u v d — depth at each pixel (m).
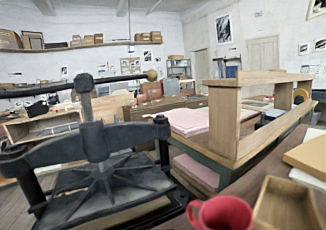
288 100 0.773
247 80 0.425
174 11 5.203
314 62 2.329
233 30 3.850
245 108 1.152
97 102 2.419
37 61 3.540
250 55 3.620
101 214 0.362
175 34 5.776
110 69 4.811
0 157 0.326
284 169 0.375
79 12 3.816
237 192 0.333
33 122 1.856
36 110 1.634
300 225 0.214
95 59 4.481
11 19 3.149
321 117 2.393
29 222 1.095
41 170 1.694
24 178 0.357
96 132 0.441
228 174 0.522
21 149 0.346
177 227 0.256
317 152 0.376
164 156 0.615
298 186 0.255
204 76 5.658
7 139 1.521
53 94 3.967
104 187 0.472
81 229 0.376
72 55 4.056
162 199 0.526
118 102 2.614
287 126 0.739
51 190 0.438
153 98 2.392
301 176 0.323
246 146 0.496
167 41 5.664
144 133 0.546
